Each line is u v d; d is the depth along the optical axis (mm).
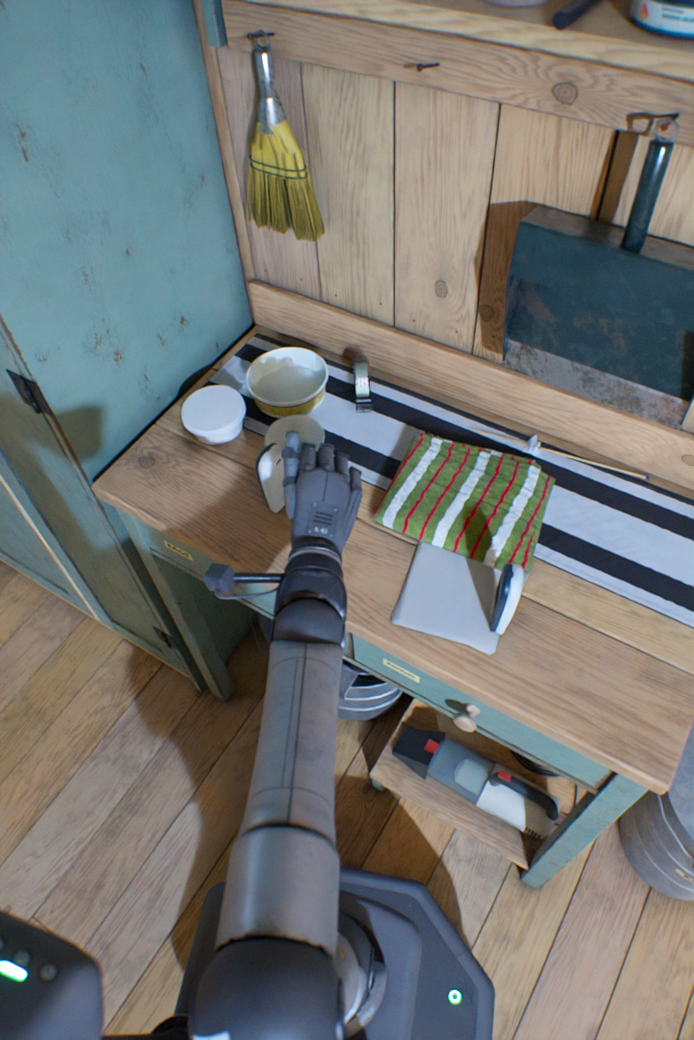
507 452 1089
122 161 914
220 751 1704
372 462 1090
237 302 1260
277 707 618
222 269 1185
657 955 1405
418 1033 1146
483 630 911
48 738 1739
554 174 822
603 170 788
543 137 797
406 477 1027
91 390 1038
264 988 414
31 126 782
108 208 926
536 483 1024
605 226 795
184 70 937
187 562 1152
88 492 1142
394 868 1532
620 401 920
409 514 989
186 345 1186
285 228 1046
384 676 1049
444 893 1497
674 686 856
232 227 1162
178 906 1504
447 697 977
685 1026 1329
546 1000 1370
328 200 1030
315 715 611
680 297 747
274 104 897
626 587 940
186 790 1651
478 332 1059
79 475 1107
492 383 1092
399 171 932
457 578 959
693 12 538
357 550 996
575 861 1521
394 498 1004
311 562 747
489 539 960
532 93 749
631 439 1023
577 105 733
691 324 758
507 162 842
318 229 1022
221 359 1248
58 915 1501
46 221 853
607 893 1480
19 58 736
